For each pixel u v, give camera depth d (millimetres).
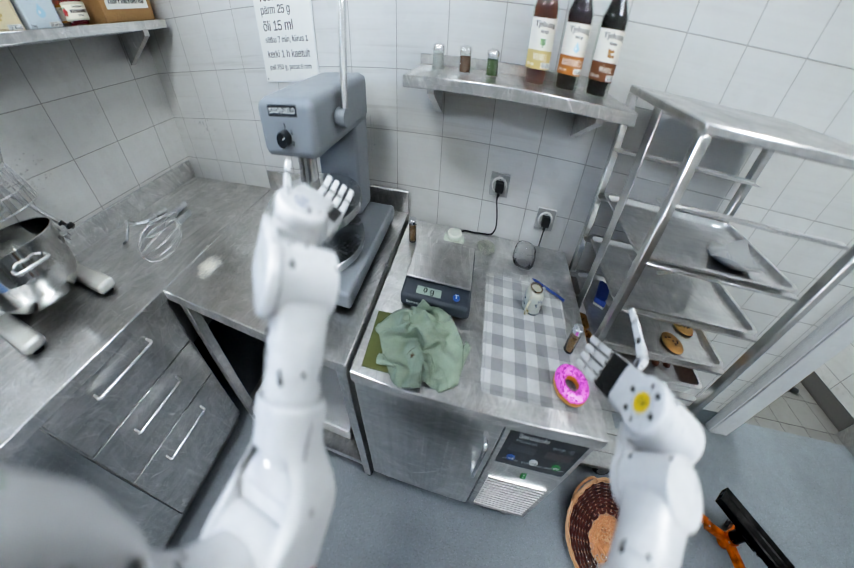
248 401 1329
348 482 1285
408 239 1151
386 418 850
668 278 855
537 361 766
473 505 1228
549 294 951
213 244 1067
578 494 1158
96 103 1005
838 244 491
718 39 647
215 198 1335
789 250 846
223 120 1285
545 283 992
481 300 930
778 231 510
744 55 642
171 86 1258
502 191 1070
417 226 1217
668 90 751
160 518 935
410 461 1002
